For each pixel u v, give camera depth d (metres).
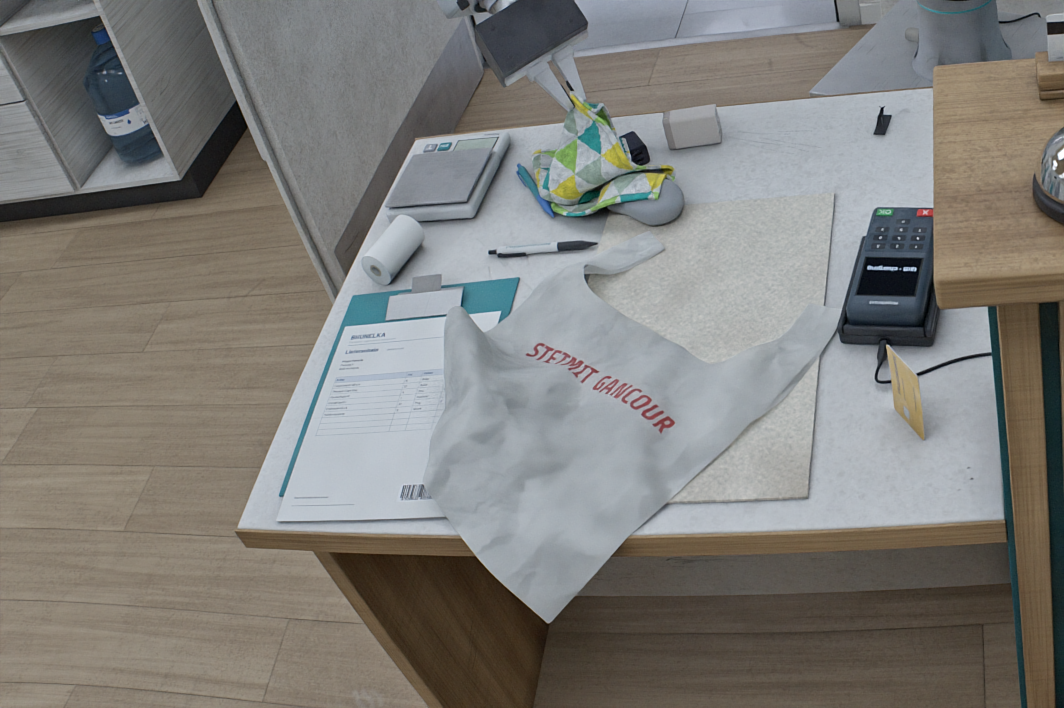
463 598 1.589
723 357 1.271
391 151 2.693
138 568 2.006
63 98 2.832
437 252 1.461
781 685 1.787
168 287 2.694
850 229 1.418
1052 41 0.926
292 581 1.979
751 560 1.723
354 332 1.352
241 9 2.051
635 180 1.452
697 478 1.148
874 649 1.826
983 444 1.156
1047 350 0.955
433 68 2.943
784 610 1.895
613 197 1.439
